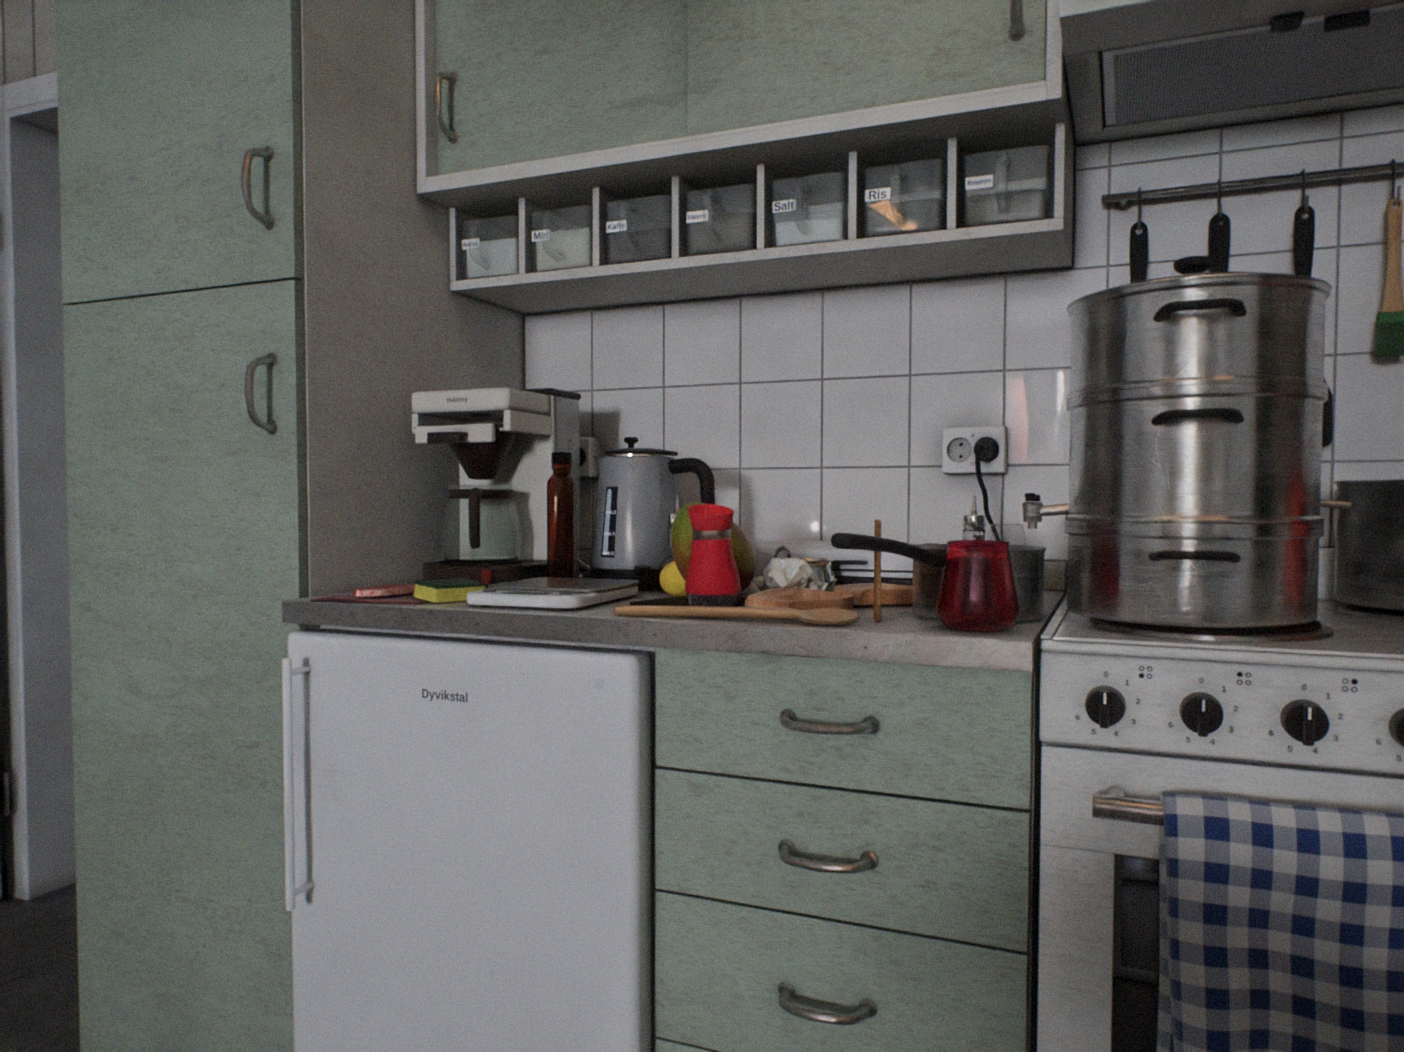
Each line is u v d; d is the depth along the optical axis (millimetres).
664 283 1643
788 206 1463
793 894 1130
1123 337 1029
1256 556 982
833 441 1680
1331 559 1380
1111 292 1036
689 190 1566
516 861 1233
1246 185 1392
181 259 1474
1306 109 1377
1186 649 945
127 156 1511
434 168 1631
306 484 1420
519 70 1564
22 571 2531
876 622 1132
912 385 1624
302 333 1405
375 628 1310
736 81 1403
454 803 1267
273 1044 1458
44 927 2402
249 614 1446
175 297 1482
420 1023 1301
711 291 1705
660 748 1190
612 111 1503
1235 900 861
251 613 1444
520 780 1226
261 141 1404
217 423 1457
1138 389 1013
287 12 1377
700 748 1169
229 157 1429
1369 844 829
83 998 1622
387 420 1567
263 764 1446
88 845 1603
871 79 1328
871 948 1097
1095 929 985
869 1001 1097
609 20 1499
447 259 1699
